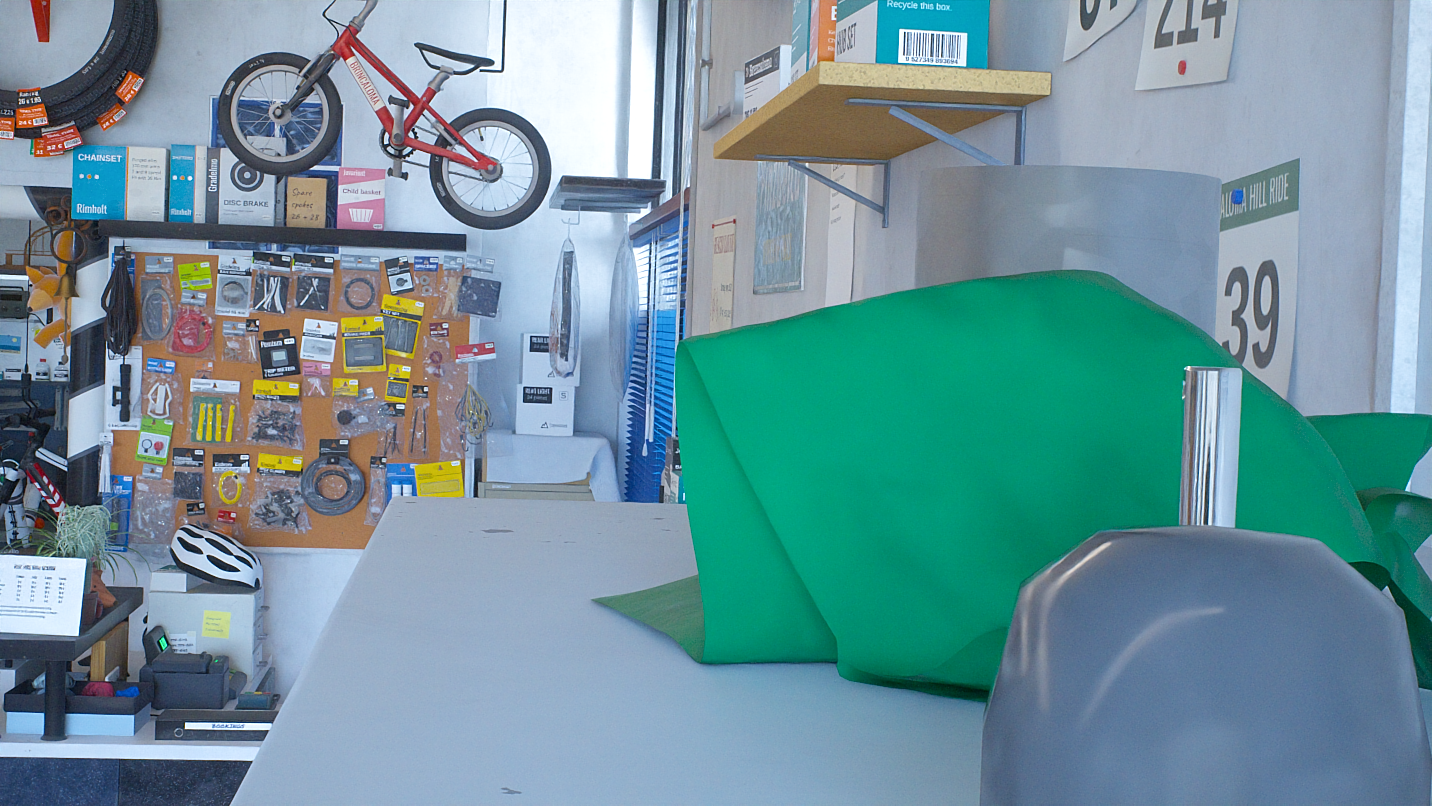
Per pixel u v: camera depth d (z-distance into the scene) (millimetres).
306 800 419
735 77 4004
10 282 10335
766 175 3754
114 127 6908
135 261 6918
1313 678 274
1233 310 1394
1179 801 272
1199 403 448
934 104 1949
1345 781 273
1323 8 1265
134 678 6386
